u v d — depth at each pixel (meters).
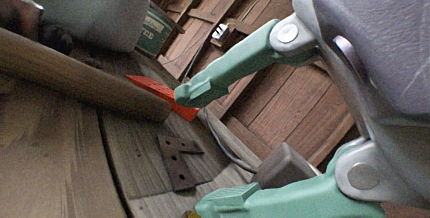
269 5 0.957
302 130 0.720
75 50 0.156
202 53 1.222
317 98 0.704
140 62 0.349
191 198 0.093
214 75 0.089
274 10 0.929
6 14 0.066
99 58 0.193
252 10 1.034
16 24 0.069
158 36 0.466
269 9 0.953
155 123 0.151
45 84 0.068
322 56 0.053
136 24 0.260
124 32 0.222
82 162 0.063
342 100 0.627
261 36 0.065
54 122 0.065
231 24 1.069
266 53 0.066
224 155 0.194
